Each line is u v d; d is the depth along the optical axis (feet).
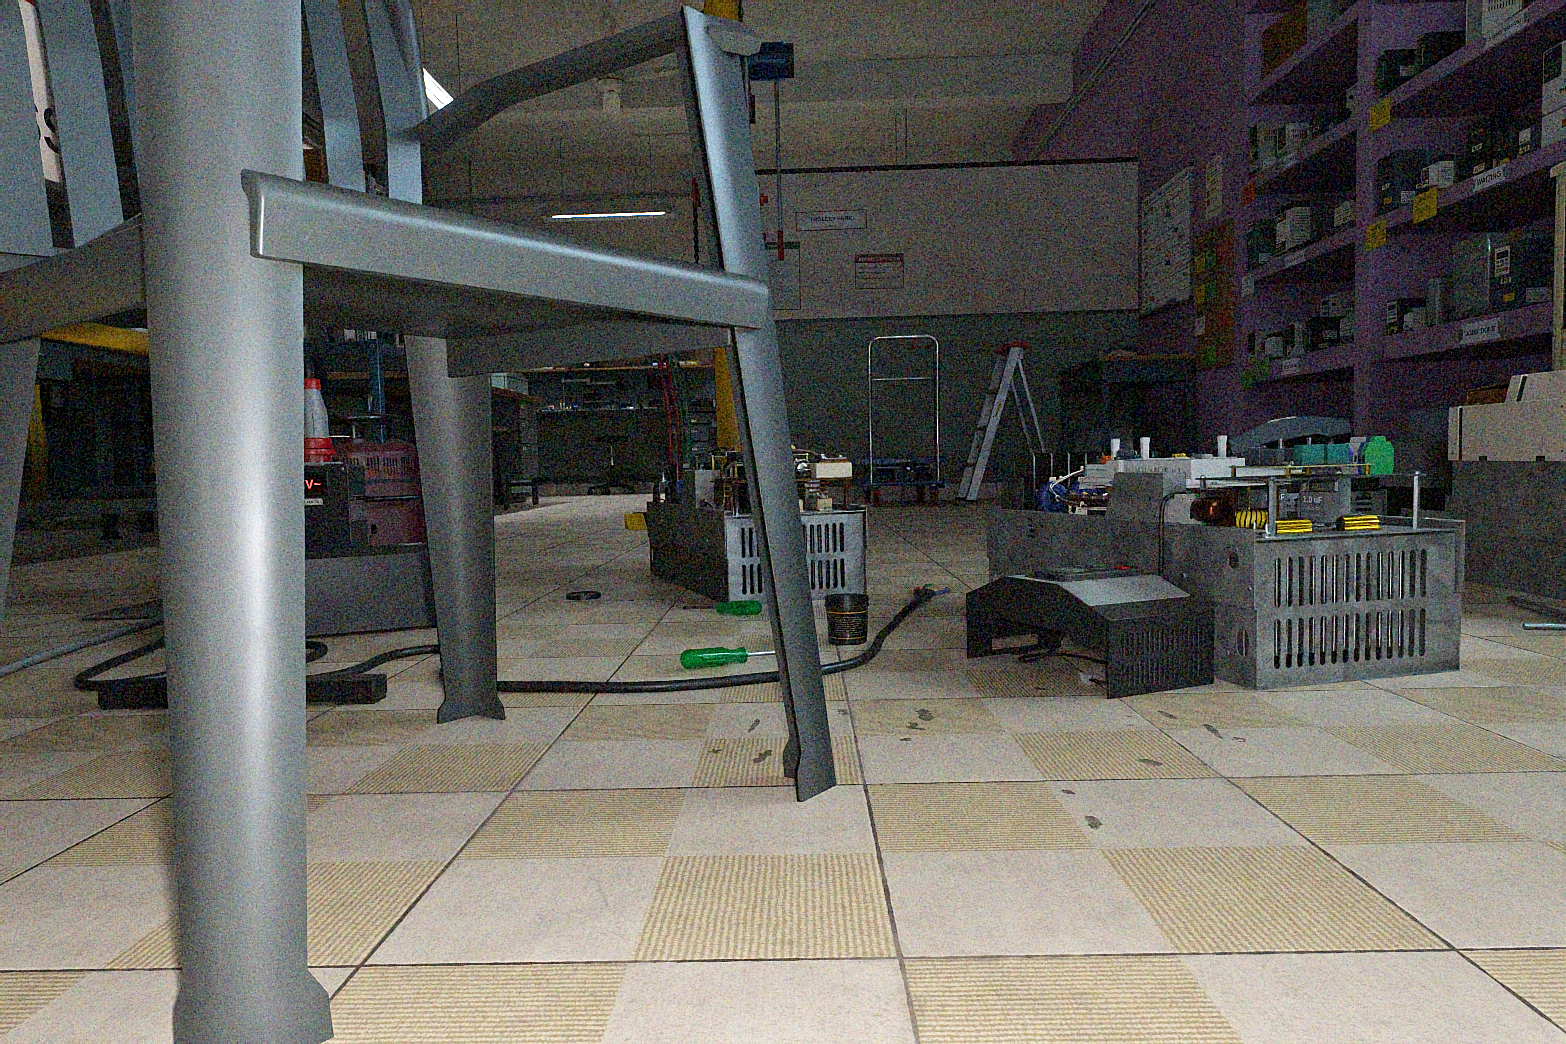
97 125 2.691
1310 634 4.023
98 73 2.704
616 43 2.890
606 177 33.278
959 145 32.947
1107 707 3.644
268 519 1.623
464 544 3.654
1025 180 21.108
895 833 2.478
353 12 22.307
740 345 2.643
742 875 2.251
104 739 3.575
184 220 1.578
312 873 2.327
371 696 3.999
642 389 33.710
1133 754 3.071
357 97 26.110
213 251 1.584
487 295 2.599
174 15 1.594
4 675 4.762
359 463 6.859
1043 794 2.732
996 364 21.204
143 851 2.493
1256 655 3.829
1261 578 3.845
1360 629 3.972
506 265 1.992
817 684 2.815
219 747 1.540
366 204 1.746
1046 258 21.204
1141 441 4.737
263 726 1.594
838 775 2.944
